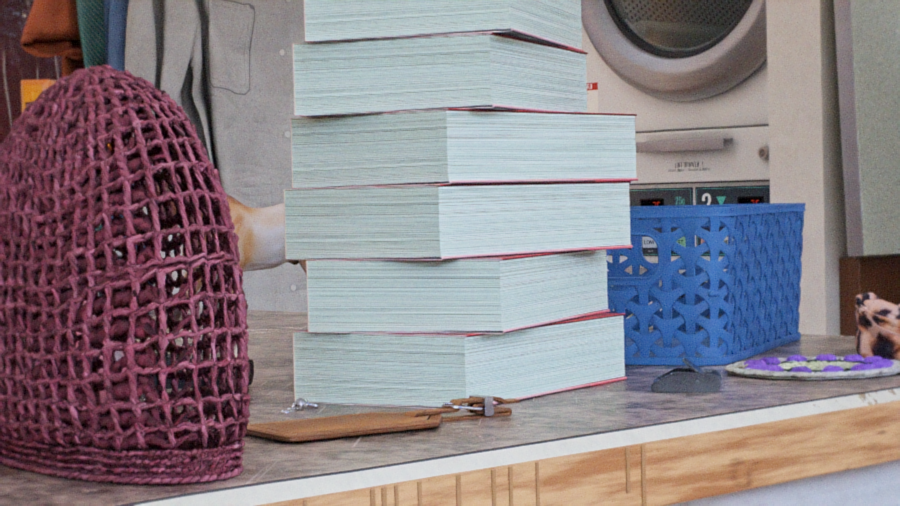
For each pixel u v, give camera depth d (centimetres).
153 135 87.9
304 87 117.7
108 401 86.2
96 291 86.7
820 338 160.1
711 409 110.4
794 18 348.9
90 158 88.2
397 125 115.3
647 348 139.3
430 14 114.3
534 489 97.5
